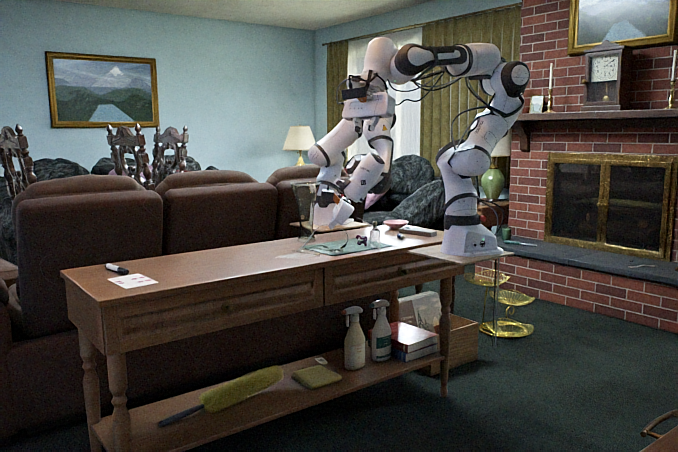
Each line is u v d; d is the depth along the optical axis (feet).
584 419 7.884
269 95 23.177
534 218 14.869
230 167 22.529
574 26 13.590
